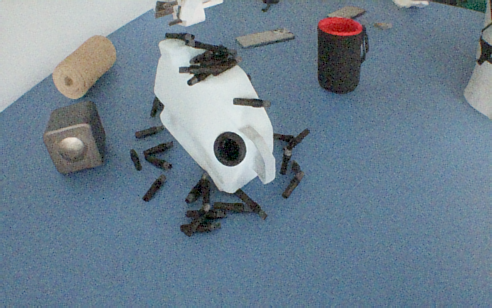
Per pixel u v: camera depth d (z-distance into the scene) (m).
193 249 0.470
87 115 0.576
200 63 0.514
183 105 0.537
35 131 0.734
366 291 0.397
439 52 0.873
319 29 0.672
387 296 0.387
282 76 0.807
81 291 0.424
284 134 0.643
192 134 0.540
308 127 0.653
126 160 0.625
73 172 0.612
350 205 0.504
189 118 0.527
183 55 0.552
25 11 0.828
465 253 0.412
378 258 0.431
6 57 0.811
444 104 0.680
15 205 0.556
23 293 0.419
